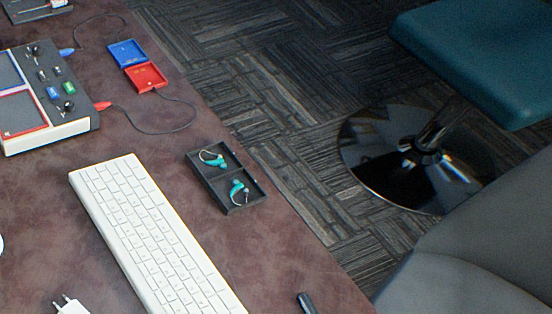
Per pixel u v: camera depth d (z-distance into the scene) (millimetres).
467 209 954
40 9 1004
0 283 679
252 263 696
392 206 1670
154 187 754
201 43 2132
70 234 721
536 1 1424
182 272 667
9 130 784
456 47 1313
